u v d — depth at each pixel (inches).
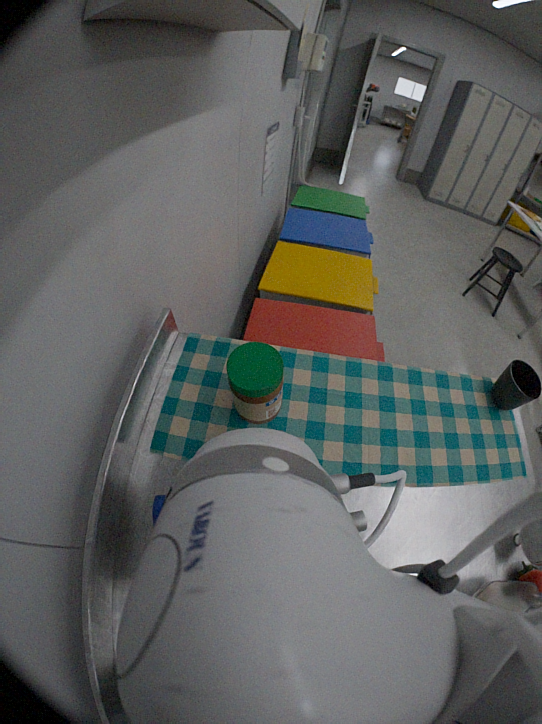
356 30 73.10
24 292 5.50
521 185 134.08
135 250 12.87
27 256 5.24
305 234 46.74
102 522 8.33
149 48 5.61
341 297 38.80
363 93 83.50
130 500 10.78
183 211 17.53
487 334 77.26
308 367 17.99
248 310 51.73
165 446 13.05
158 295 17.01
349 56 86.55
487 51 69.92
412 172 141.03
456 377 19.88
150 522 10.50
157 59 6.71
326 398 16.96
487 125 92.90
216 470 3.11
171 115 10.93
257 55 17.39
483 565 12.09
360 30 72.96
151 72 7.04
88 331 10.04
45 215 5.54
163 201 14.29
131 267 12.90
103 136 6.77
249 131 25.59
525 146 96.18
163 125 10.72
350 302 38.57
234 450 3.64
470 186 122.73
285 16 7.12
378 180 137.02
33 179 4.19
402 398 18.04
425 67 235.17
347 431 15.99
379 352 34.95
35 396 6.55
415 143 125.95
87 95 4.42
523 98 87.16
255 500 2.52
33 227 5.12
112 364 12.51
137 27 3.79
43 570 4.48
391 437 16.28
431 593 2.32
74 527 7.83
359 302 38.95
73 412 9.14
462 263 99.28
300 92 45.06
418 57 187.52
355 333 35.43
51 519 6.31
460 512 14.08
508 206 137.65
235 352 12.75
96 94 4.84
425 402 18.21
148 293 15.55
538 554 10.47
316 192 58.92
